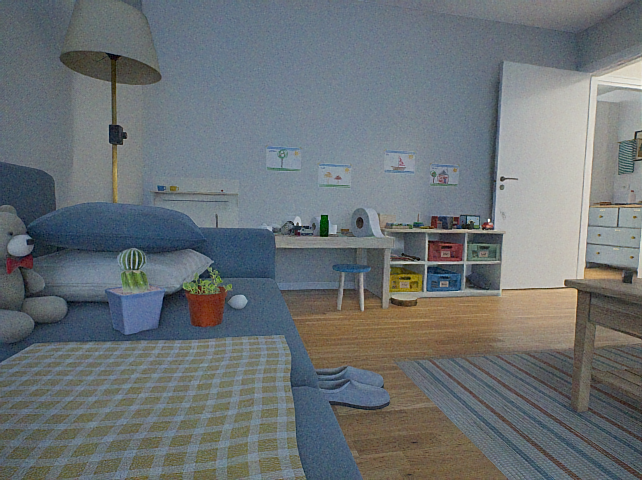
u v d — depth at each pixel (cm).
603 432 117.1
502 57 347.5
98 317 81.6
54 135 155.4
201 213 299.8
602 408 131.9
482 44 342.4
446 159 342.9
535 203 342.8
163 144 292.3
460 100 341.7
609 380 124.1
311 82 312.7
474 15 335.0
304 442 40.6
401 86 329.2
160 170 293.1
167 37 287.5
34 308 73.9
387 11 321.9
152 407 45.0
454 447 108.6
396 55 326.3
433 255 300.6
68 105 167.4
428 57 332.5
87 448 37.1
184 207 296.8
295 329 82.3
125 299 69.4
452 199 347.0
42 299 75.5
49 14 150.3
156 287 77.3
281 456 36.4
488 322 236.8
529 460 102.7
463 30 337.6
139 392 48.6
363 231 267.8
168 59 288.8
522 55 351.6
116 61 173.0
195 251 124.0
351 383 131.2
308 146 315.9
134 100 266.6
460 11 329.0
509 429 117.4
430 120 337.0
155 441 38.5
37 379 51.5
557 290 346.6
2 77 121.8
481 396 138.4
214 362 58.7
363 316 243.3
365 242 253.9
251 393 48.9
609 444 110.9
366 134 325.6
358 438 111.7
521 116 332.7
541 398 138.0
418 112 334.1
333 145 320.2
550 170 344.3
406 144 333.9
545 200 345.2
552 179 345.5
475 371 160.5
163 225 94.1
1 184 95.0
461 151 345.5
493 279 322.2
